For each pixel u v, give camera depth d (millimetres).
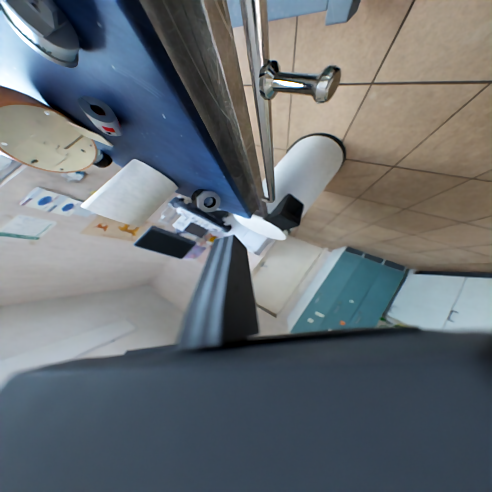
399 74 383
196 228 1377
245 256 77
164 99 111
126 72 103
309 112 564
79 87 146
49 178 1098
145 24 76
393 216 924
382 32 337
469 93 364
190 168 222
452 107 397
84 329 1432
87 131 250
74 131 257
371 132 537
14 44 127
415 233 991
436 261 1227
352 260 1750
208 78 115
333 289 1680
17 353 1053
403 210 838
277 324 2077
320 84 81
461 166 516
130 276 2304
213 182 237
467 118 404
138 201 315
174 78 97
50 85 168
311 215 1439
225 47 92
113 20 75
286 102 566
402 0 294
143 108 133
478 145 446
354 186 827
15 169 1006
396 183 692
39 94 206
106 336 1415
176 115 123
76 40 89
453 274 1252
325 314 1608
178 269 2757
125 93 124
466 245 886
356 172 732
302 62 441
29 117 204
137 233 1953
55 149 251
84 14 78
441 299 1154
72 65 102
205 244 2663
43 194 1085
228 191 246
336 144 618
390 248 1370
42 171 1054
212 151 157
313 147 605
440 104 401
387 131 513
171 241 1474
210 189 280
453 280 1167
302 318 1640
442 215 752
